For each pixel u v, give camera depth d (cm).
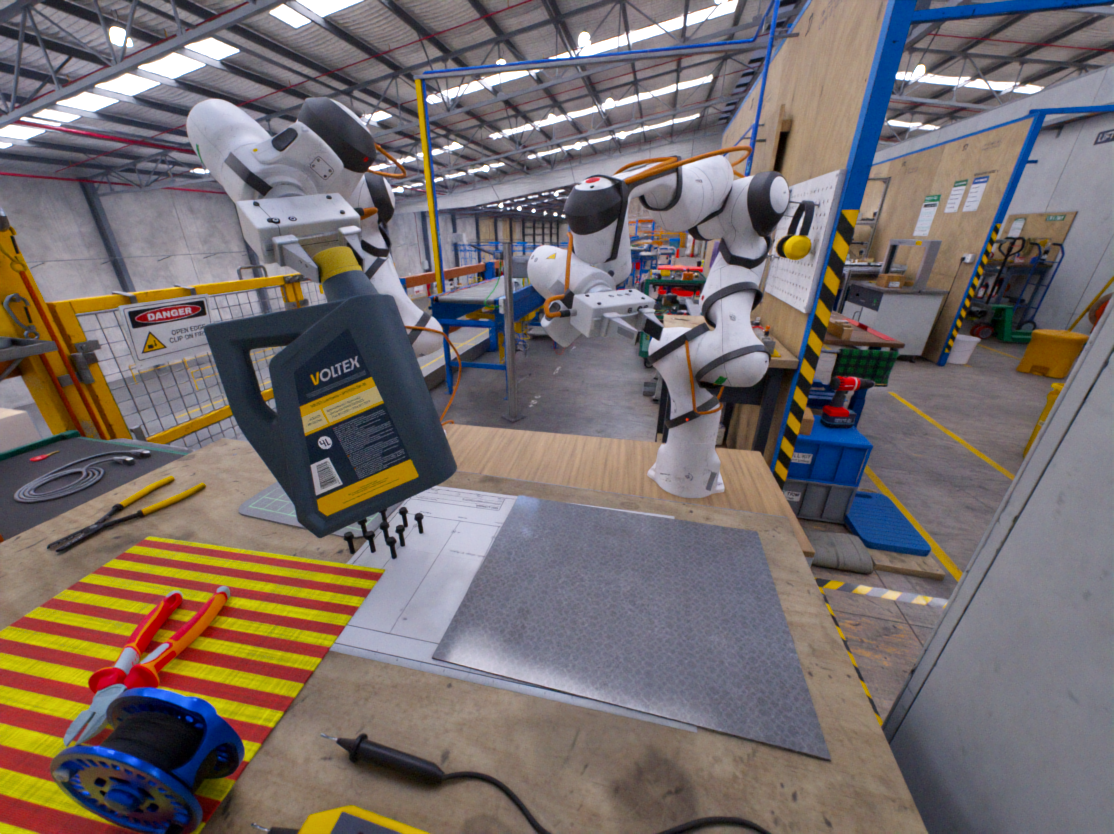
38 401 125.8
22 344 114.9
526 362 442.0
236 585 49.5
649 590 48.6
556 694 38.0
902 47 106.2
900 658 135.4
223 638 43.0
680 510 63.0
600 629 43.9
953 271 420.8
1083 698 26.7
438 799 31.0
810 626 44.5
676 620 44.9
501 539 56.7
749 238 87.9
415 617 45.5
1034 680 30.0
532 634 43.3
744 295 87.6
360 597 47.8
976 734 34.3
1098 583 26.6
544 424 300.0
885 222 557.6
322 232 48.0
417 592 48.7
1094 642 26.4
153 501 65.3
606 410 323.2
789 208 165.6
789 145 181.6
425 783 31.9
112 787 26.5
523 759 33.3
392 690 38.3
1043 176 588.7
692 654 41.3
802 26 180.0
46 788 31.4
